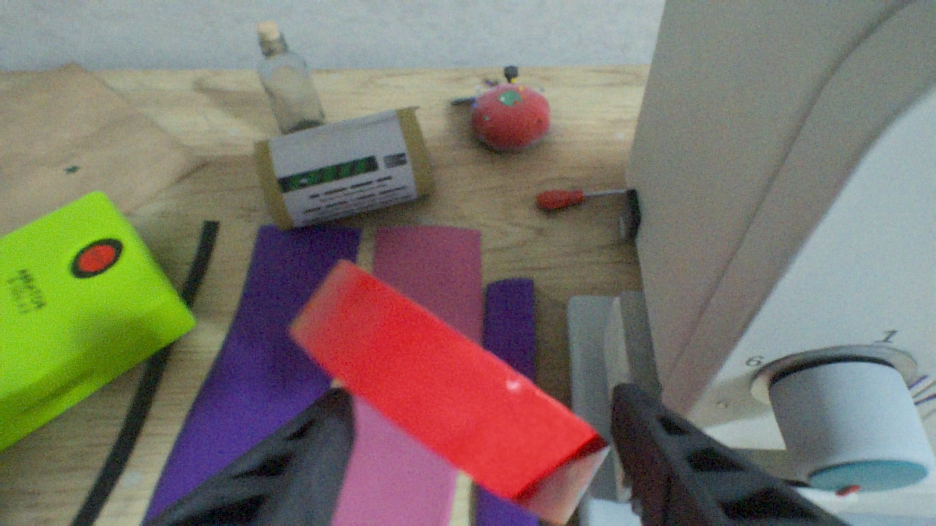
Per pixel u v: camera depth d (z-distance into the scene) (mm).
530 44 544
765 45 104
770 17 102
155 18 544
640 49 542
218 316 380
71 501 311
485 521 286
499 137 445
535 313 369
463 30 536
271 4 526
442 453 95
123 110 524
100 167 476
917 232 88
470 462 95
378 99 518
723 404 138
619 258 393
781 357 122
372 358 100
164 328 356
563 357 348
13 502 313
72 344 326
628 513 268
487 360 98
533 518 282
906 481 114
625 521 266
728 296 120
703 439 100
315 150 380
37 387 320
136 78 557
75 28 558
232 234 425
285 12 531
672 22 165
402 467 310
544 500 103
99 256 368
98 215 388
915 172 78
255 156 378
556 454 102
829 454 111
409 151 388
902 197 82
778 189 98
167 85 547
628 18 518
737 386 134
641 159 203
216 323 377
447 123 492
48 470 323
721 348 124
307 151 380
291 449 98
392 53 560
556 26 528
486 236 411
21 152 494
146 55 578
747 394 137
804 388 119
